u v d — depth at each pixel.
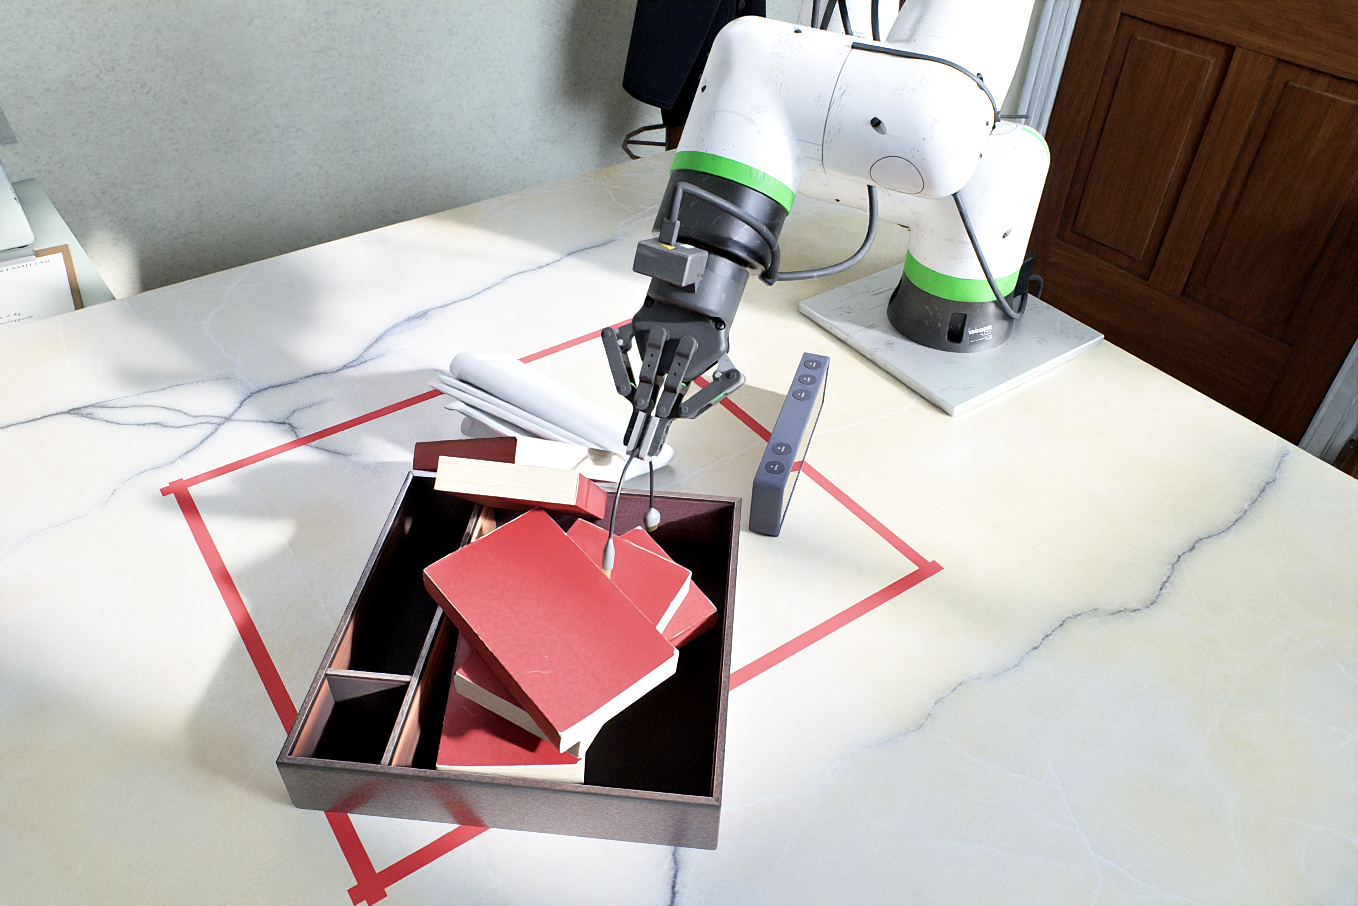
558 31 2.219
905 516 1.003
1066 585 0.936
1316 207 2.219
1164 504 1.025
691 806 0.691
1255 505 1.027
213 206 1.946
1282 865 0.729
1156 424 1.127
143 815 0.739
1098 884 0.715
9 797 0.747
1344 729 0.820
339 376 1.162
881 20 1.069
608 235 1.437
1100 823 0.751
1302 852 0.737
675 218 0.723
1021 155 1.071
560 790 0.695
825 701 0.830
